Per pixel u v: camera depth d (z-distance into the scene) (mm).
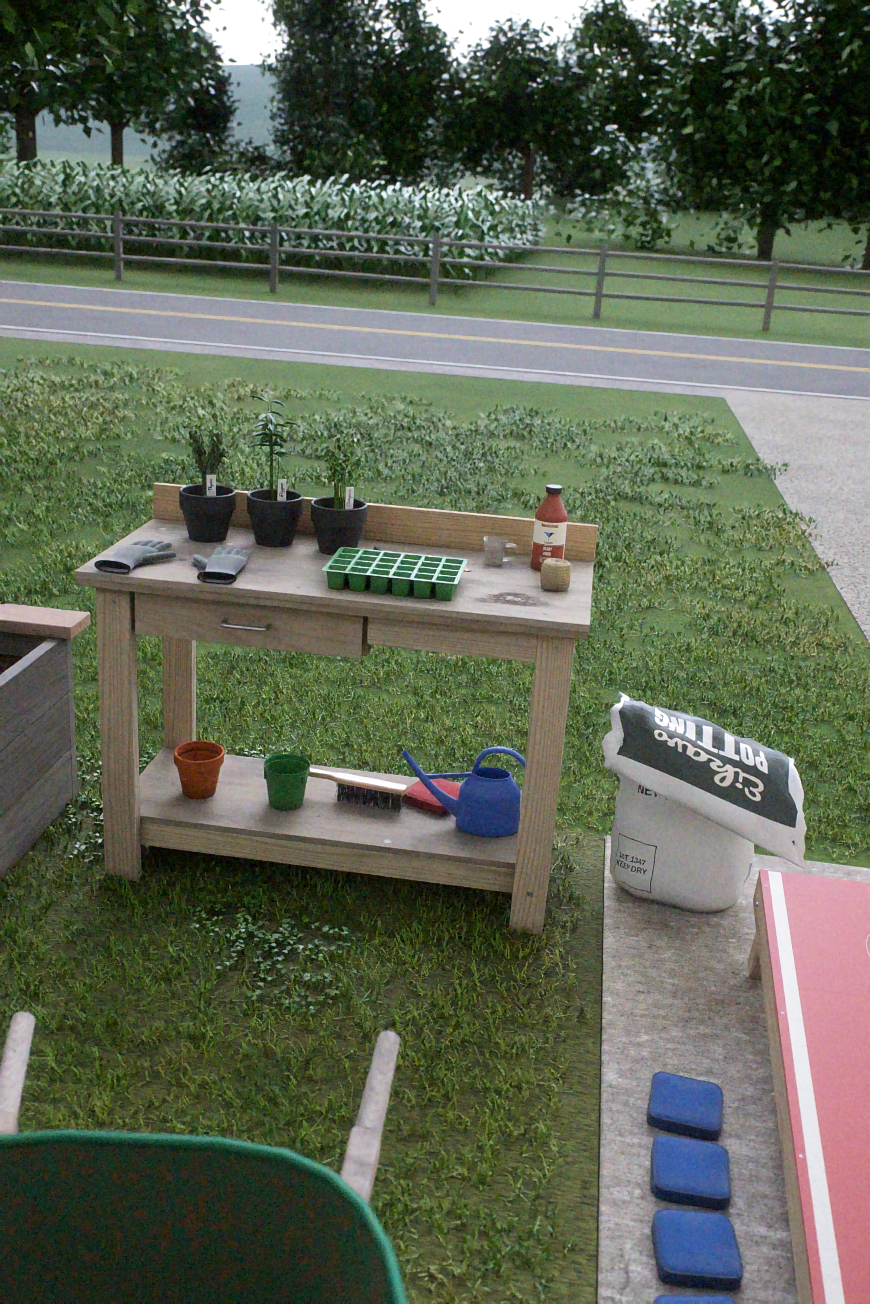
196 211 27011
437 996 2887
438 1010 2837
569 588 3064
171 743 3649
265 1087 2556
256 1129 2440
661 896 3310
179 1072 2550
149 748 4019
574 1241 2227
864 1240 2088
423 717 4417
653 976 3019
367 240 26069
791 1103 2330
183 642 3531
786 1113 2343
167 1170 1442
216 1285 1436
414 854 3174
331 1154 2390
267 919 3145
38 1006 2757
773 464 9410
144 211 27871
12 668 3224
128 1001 2794
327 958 2981
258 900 3226
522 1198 2316
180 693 3588
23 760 3289
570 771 4071
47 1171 1435
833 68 49211
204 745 3416
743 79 49430
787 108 47581
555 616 2847
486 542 3333
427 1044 2691
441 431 9864
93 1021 2694
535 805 3035
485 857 3160
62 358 12395
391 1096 2555
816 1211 2132
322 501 3253
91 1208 1439
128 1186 1441
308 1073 2603
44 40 9526
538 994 2903
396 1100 2545
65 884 3238
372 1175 1703
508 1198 2313
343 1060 2652
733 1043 2793
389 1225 2213
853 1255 2063
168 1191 1442
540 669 2912
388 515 3345
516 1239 2223
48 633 3448
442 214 26922
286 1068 2608
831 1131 2278
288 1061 2637
